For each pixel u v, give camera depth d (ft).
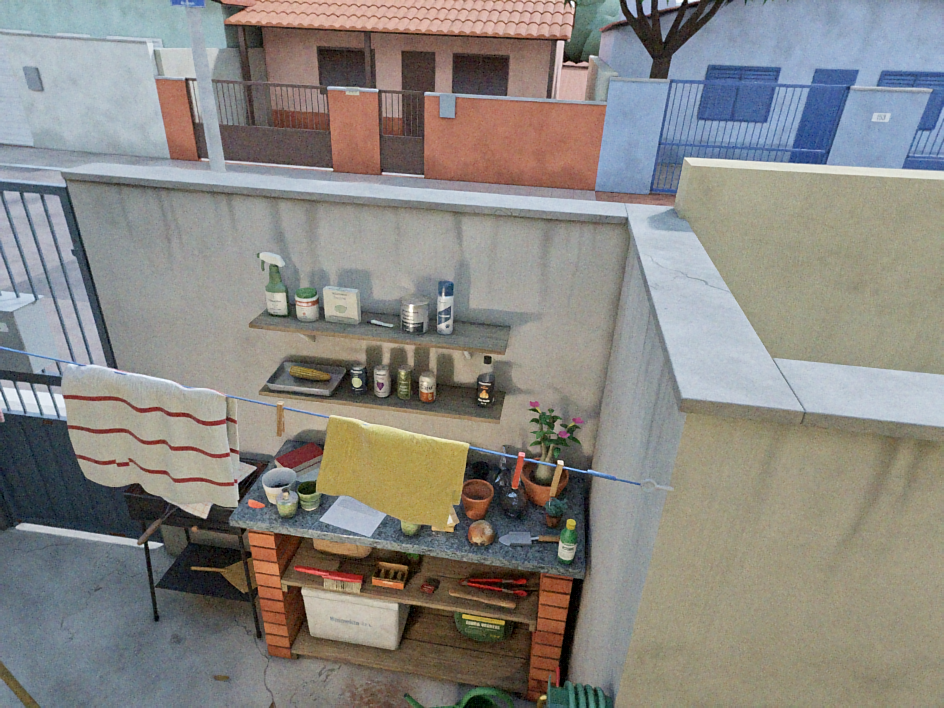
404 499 3.781
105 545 10.763
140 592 9.905
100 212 7.712
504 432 8.287
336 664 8.897
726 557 3.786
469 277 7.316
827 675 4.110
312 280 7.676
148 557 8.909
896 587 3.682
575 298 7.224
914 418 3.153
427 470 3.668
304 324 7.339
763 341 7.101
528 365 7.745
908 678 4.004
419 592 8.052
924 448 3.234
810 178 6.225
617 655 4.720
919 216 6.233
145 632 9.265
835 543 3.606
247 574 8.728
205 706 8.299
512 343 7.636
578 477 8.438
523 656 8.865
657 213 6.776
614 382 6.721
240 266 7.749
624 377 5.977
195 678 8.644
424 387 7.521
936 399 3.335
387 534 7.337
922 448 3.236
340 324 7.378
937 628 3.775
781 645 4.053
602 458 7.062
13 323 8.445
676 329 4.027
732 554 3.768
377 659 8.738
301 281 7.708
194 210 7.490
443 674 8.571
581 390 7.790
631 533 4.670
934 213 6.199
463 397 7.807
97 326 8.677
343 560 8.510
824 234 6.452
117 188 7.520
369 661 8.706
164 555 10.602
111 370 3.749
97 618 9.457
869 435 3.250
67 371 3.778
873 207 6.259
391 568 8.324
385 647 8.860
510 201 7.031
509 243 7.040
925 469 3.290
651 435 4.300
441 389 7.963
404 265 7.379
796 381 3.455
